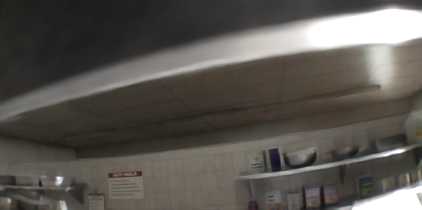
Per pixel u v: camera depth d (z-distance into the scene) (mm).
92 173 2356
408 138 1609
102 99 2556
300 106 3818
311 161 1664
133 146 5261
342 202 1652
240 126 4801
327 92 3199
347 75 2600
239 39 380
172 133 4865
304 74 2468
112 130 3941
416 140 1502
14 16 687
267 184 1933
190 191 2072
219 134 4863
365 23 345
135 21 502
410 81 3041
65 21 574
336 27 358
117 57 488
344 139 1862
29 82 554
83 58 515
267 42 396
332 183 1801
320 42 406
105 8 541
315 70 2383
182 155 2171
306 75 2501
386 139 1568
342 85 2950
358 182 1660
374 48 1943
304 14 411
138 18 502
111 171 2306
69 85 466
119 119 3437
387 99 4064
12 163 3673
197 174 2095
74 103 2562
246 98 3098
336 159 1830
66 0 602
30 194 2522
